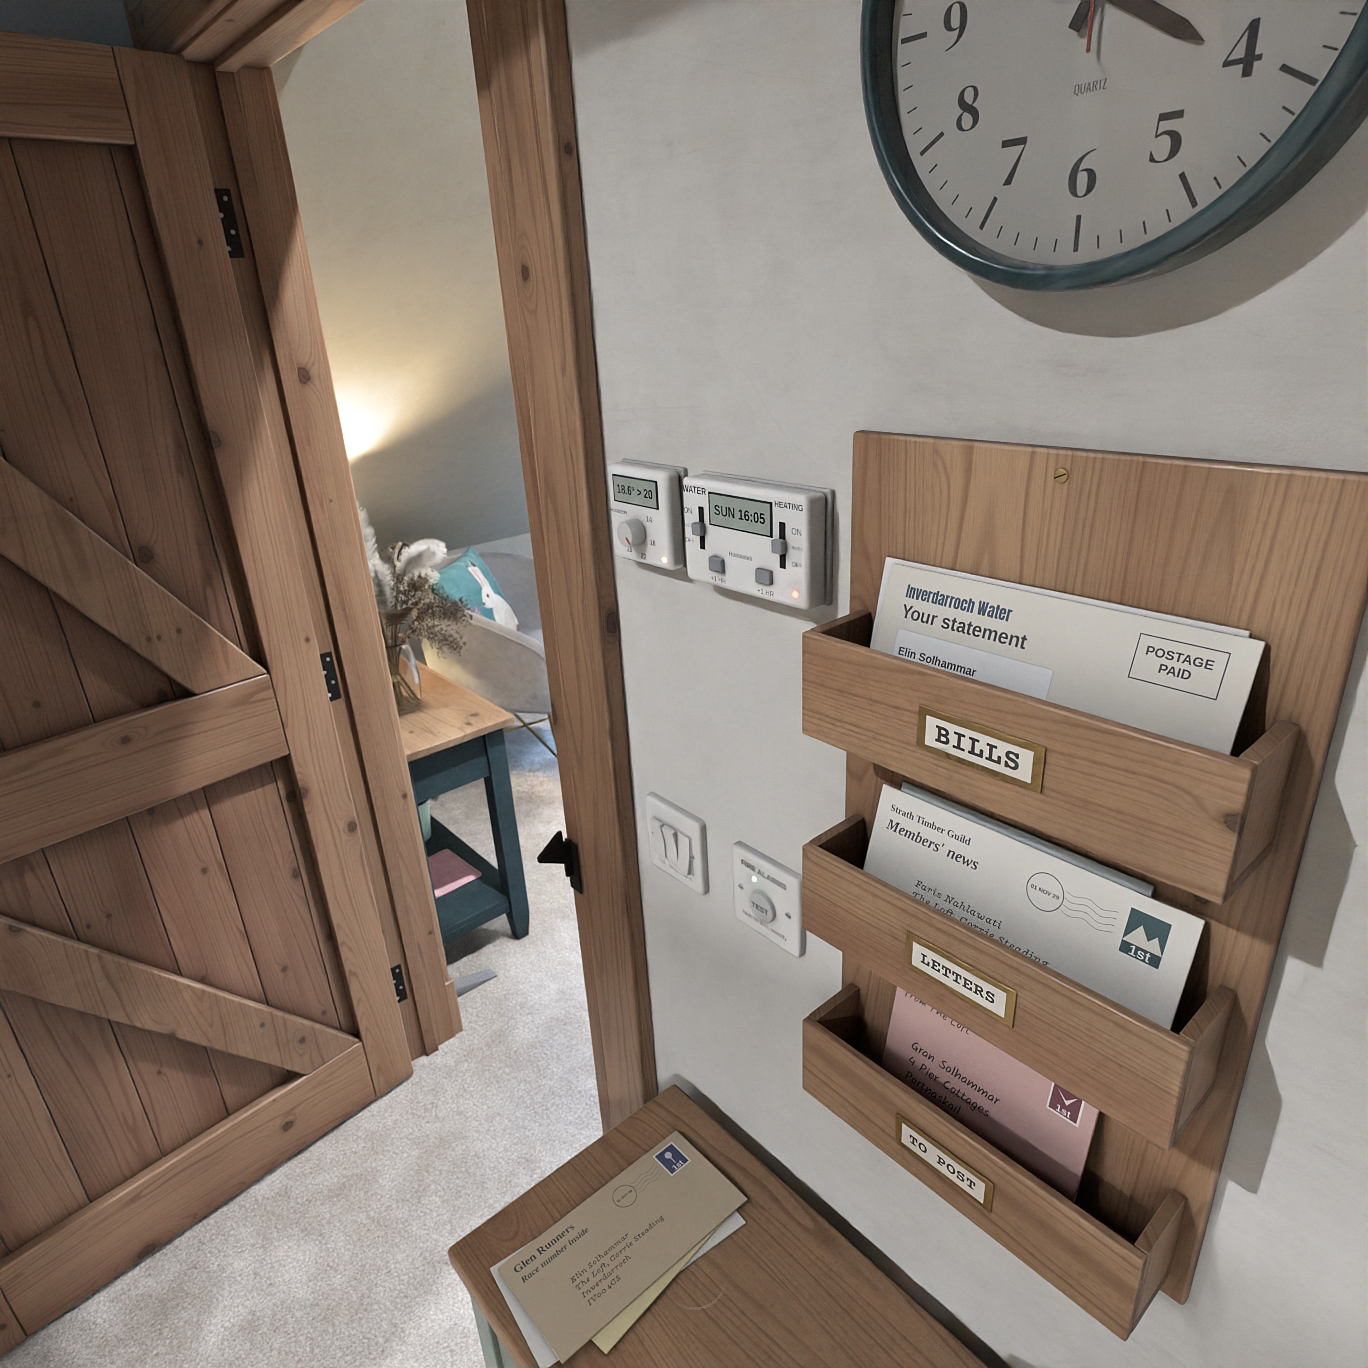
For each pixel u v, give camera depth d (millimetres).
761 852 815
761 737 767
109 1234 1631
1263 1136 524
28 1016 1471
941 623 559
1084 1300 570
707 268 656
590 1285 815
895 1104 657
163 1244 1729
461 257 2276
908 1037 697
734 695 778
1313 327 394
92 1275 1625
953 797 611
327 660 1729
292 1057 1827
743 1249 846
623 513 783
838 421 607
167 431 1422
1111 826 458
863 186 541
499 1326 793
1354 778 434
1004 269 449
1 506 1270
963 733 510
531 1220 884
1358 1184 490
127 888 1539
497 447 3225
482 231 2230
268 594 1573
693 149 633
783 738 746
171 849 1578
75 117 1230
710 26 591
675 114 636
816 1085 726
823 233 572
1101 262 414
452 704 2337
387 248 2131
